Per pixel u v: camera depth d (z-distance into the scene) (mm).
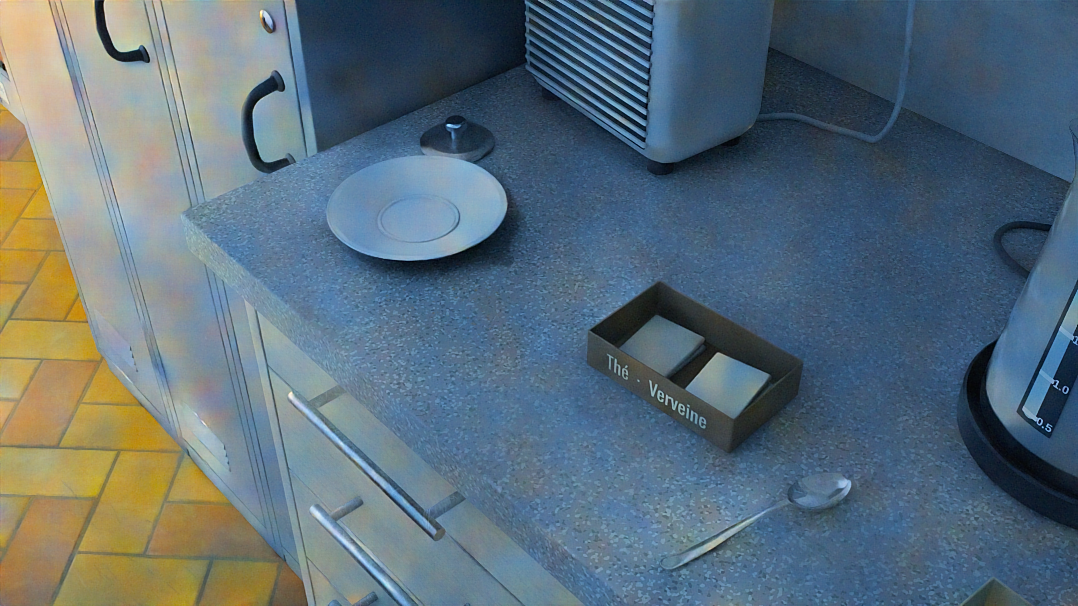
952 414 829
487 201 1003
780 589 717
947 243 980
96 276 1942
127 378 2090
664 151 1027
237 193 1040
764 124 1124
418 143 1101
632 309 882
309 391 1087
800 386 851
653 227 999
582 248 977
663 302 901
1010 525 754
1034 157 1065
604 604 734
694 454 801
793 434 815
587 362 869
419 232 985
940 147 1092
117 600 1815
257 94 1096
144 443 2066
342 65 1087
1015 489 764
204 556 1880
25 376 2197
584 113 1098
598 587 730
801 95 1165
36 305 2354
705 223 1003
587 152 1088
